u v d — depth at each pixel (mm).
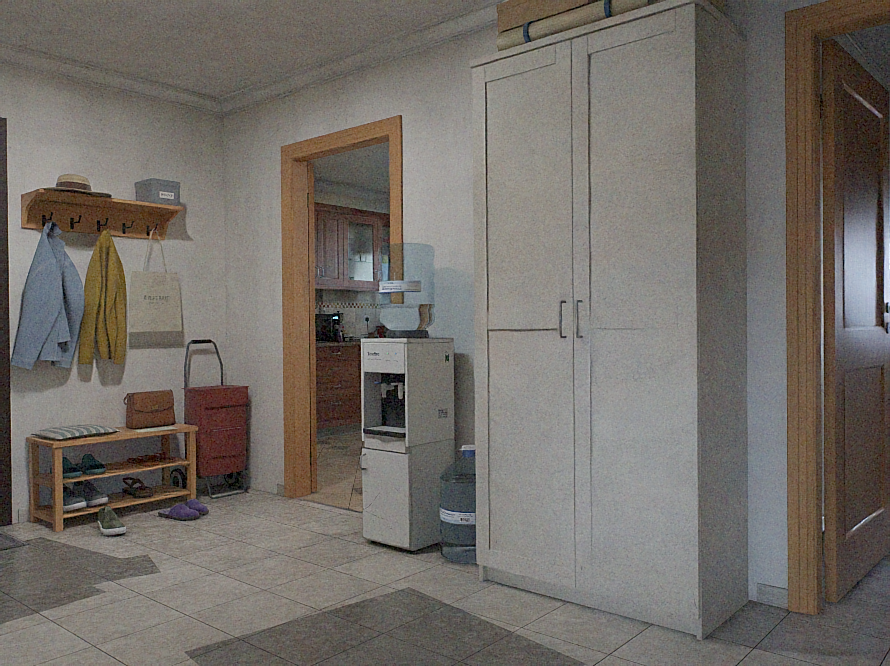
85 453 4287
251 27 3730
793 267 2659
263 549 3483
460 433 3688
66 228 4191
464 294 3660
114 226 4399
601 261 2633
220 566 3239
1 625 2610
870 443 3115
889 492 3329
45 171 4124
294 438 4532
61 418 4186
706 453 2463
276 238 4626
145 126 4565
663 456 2492
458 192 3677
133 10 3520
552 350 2769
